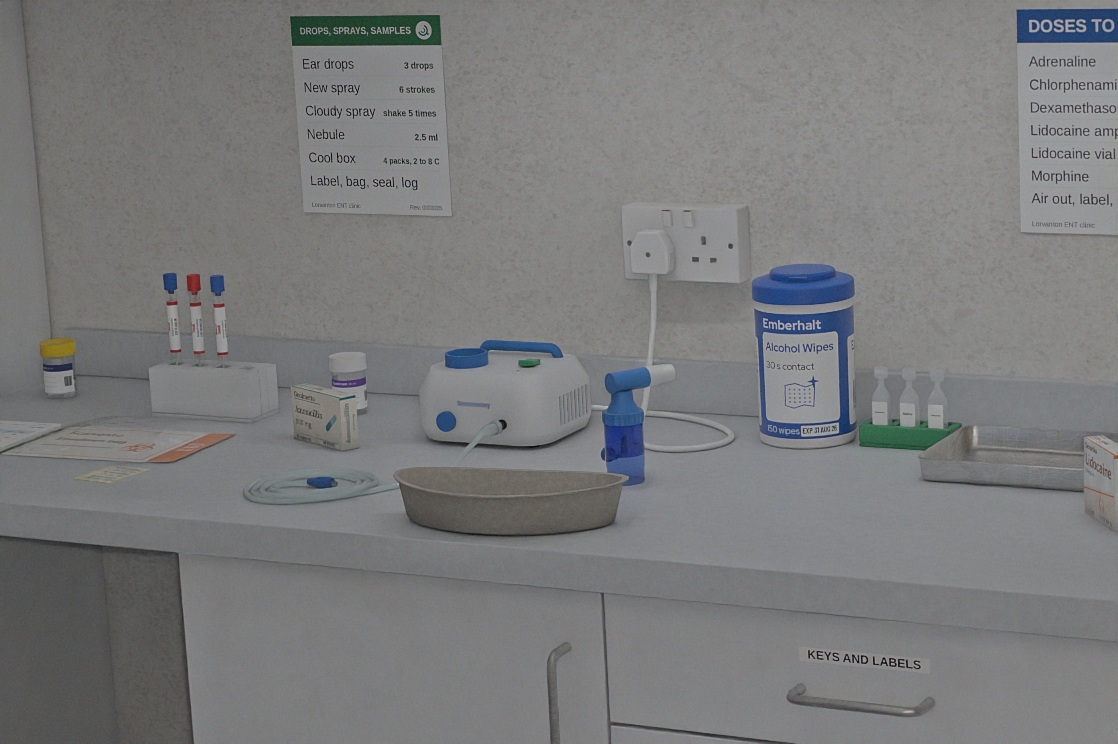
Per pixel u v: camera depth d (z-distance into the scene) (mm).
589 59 3317
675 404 3334
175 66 3589
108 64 3636
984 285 3148
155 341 3665
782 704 2713
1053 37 3052
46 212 3729
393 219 3485
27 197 3704
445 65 3408
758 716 2728
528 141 3376
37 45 3682
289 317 3585
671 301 3331
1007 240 3125
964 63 3107
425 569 2841
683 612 2743
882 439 3108
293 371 3575
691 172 3286
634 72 3294
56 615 3719
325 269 3546
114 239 3687
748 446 3150
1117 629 2514
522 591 2823
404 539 2845
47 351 3578
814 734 2704
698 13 3241
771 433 3137
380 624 2910
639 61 3288
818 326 3092
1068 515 2797
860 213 3199
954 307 3169
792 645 2696
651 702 2780
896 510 2849
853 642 2665
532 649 2831
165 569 3757
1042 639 2577
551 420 3183
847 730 2687
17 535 3077
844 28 3163
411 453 3201
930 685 2638
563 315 3402
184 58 3580
